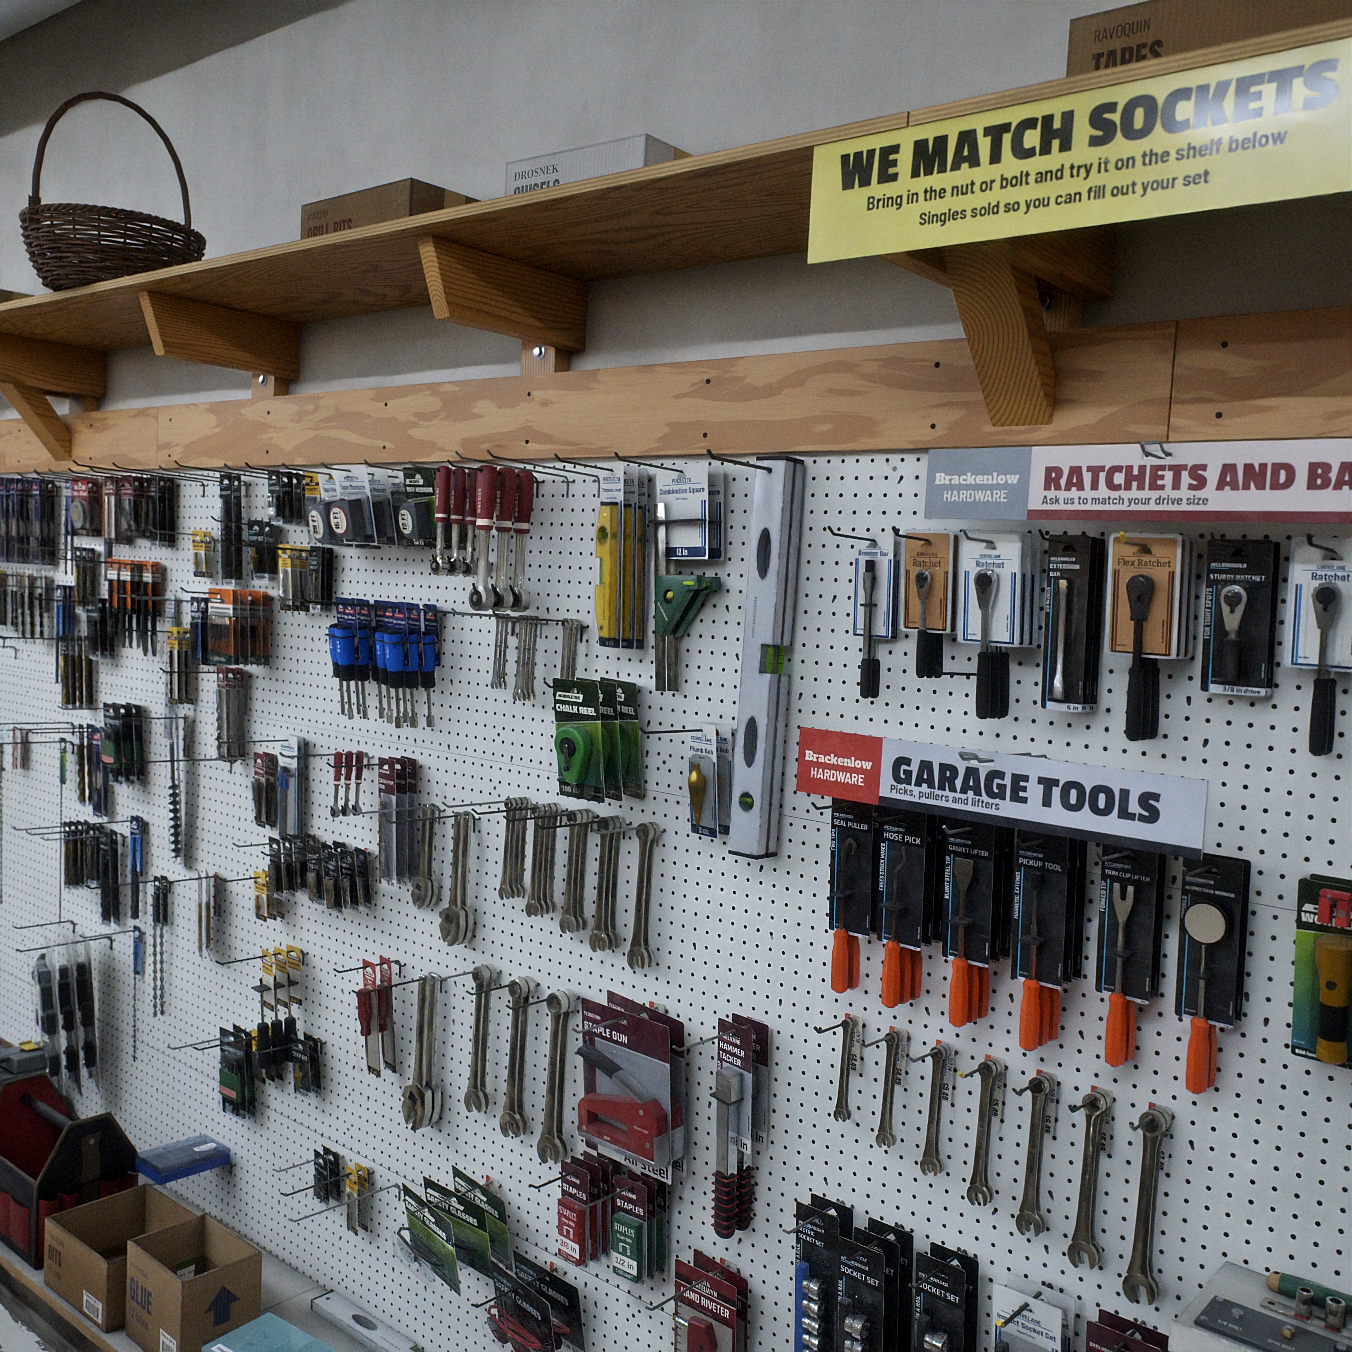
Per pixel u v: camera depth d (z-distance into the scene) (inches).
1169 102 51.27
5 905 149.80
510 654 95.74
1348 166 47.28
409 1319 104.71
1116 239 68.68
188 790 124.27
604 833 82.78
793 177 66.56
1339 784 60.58
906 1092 75.44
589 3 92.15
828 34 79.68
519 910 95.67
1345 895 55.45
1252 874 63.10
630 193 70.81
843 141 60.75
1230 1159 64.02
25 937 147.17
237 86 120.18
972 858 68.73
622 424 87.28
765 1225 82.05
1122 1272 67.56
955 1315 70.41
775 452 79.71
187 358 106.92
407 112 104.95
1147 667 63.76
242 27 119.48
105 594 133.65
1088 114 53.34
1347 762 60.34
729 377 81.54
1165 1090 65.97
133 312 113.59
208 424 119.36
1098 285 67.39
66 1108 125.93
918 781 66.82
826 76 79.83
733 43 84.24
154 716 127.97
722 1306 80.84
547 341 90.37
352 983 108.60
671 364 84.49
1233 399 62.47
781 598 77.85
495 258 85.90
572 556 91.55
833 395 76.72
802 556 79.28
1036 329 65.82
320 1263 112.25
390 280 95.49
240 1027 117.16
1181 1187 65.56
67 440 135.52
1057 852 65.65
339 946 109.64
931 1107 72.84
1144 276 67.79
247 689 116.86
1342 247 61.84
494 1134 97.88
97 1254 104.51
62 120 141.56
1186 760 64.98
